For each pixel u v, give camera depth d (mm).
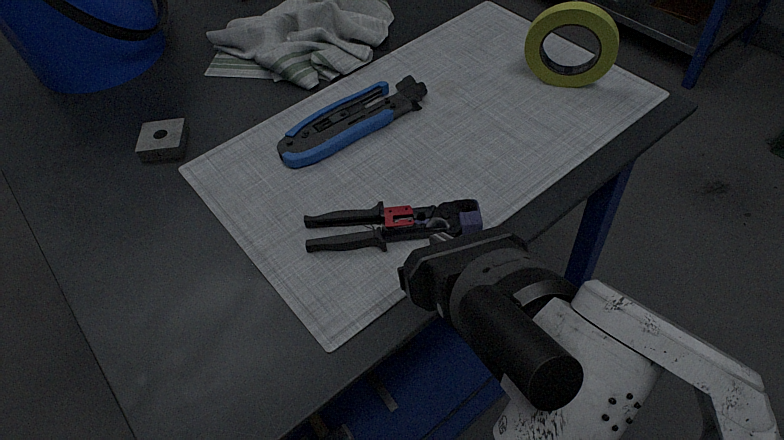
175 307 616
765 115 1970
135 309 617
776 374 1385
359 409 1196
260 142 775
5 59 956
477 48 881
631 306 312
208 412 538
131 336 596
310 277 626
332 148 737
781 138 1827
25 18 768
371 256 639
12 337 1596
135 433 529
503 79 828
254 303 612
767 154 1852
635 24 2116
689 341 301
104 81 871
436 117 784
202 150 776
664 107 770
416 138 759
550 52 862
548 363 289
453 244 502
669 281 1571
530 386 290
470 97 806
